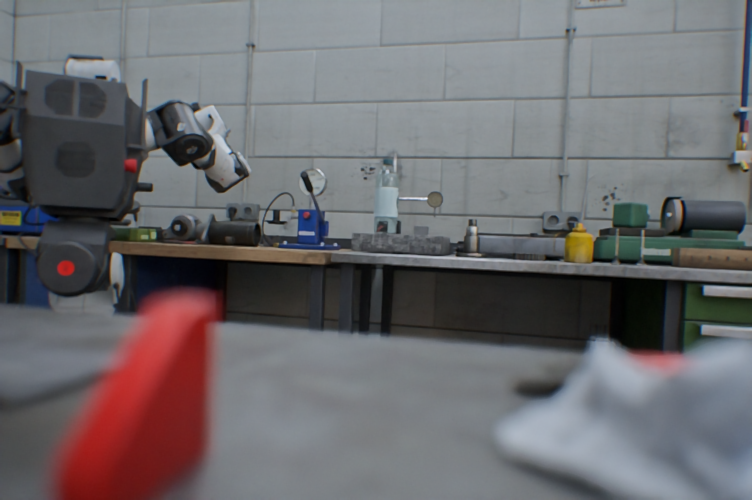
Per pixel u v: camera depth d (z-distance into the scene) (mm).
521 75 2193
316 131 2402
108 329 452
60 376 280
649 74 2080
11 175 1364
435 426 244
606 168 2119
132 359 171
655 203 2078
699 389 189
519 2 2196
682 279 1382
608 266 1423
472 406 277
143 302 1958
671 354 1425
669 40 2063
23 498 164
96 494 144
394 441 224
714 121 2028
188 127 1339
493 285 2225
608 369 235
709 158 2036
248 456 202
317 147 2402
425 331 2293
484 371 357
